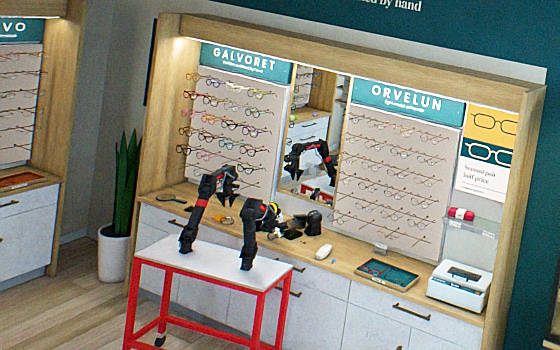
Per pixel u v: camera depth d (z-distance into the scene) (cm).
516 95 318.1
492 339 319.0
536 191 341.8
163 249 332.5
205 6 426.3
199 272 315.6
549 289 339.3
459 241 357.1
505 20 347.9
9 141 397.2
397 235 365.9
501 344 342.3
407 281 336.8
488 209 350.6
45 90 407.0
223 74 412.7
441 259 360.3
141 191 393.9
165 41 391.4
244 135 406.5
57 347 340.3
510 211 307.7
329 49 358.9
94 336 354.4
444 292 321.2
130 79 452.1
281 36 371.1
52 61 404.5
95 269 424.2
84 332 356.5
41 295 385.1
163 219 387.8
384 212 369.0
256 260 336.8
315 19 393.8
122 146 404.5
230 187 371.7
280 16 403.6
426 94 359.3
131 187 410.4
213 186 346.8
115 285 408.8
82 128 450.9
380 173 369.8
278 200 403.1
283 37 370.6
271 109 398.6
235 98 409.1
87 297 390.6
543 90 331.9
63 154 401.1
